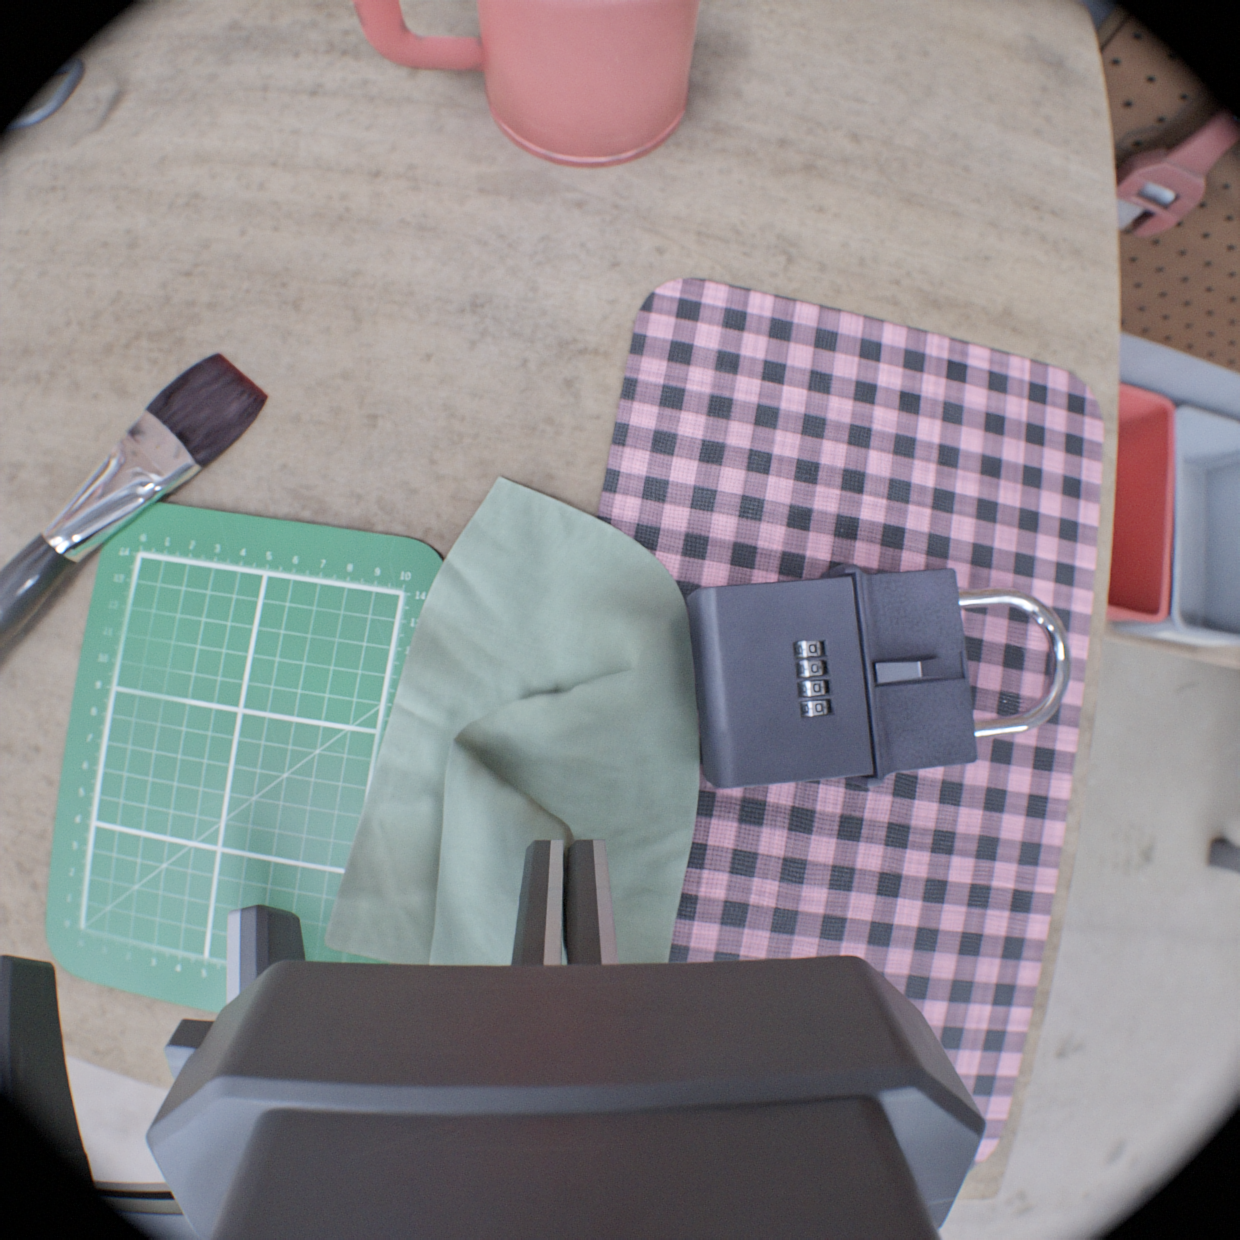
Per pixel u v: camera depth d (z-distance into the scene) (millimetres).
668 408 256
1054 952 246
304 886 229
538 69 221
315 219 257
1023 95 285
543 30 204
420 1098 78
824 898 242
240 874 228
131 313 248
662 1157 73
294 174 258
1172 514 668
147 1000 223
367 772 235
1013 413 265
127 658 233
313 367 251
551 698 224
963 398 264
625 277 262
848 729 223
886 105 279
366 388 251
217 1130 77
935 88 282
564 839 169
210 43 263
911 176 275
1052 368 269
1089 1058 1146
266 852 230
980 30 288
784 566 253
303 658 237
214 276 252
